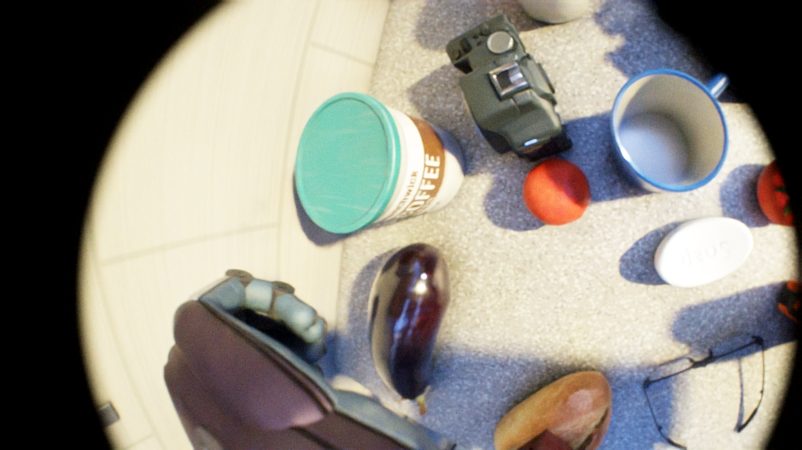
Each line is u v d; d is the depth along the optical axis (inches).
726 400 8.83
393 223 14.64
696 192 8.09
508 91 7.20
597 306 11.05
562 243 11.14
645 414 10.88
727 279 8.14
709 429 9.39
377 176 8.33
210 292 3.09
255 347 2.35
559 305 11.81
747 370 8.17
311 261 15.26
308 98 10.92
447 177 11.10
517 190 11.44
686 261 8.10
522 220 11.67
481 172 11.93
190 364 2.33
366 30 11.30
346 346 18.78
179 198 8.06
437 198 11.50
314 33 9.35
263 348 2.38
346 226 9.28
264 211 11.63
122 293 7.06
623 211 9.68
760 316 7.60
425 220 13.76
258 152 10.18
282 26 8.07
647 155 8.49
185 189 8.14
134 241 7.02
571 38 8.51
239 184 10.06
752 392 8.13
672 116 7.27
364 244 15.87
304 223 13.89
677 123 7.39
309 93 10.83
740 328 8.15
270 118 9.91
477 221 12.59
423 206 11.24
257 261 12.27
